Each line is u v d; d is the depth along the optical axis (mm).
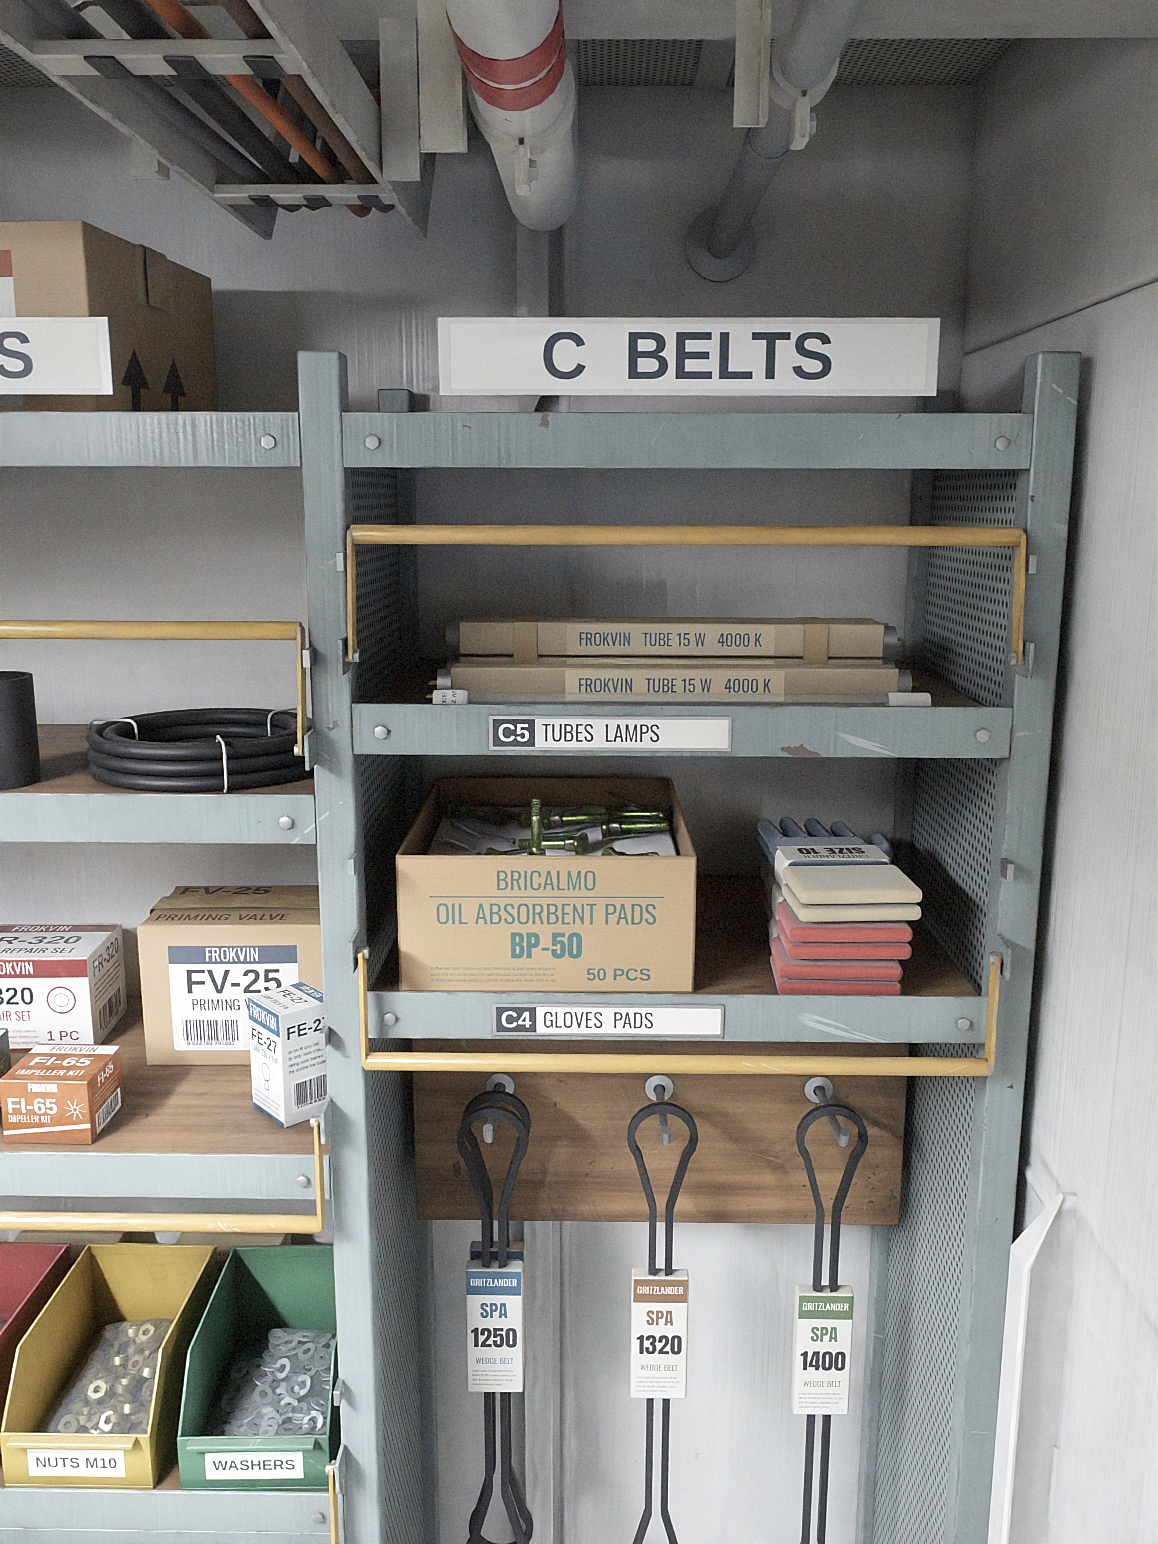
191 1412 1300
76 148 1401
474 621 1250
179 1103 1309
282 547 1485
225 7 642
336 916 1134
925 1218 1429
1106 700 1011
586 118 1386
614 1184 1485
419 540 1058
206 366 1351
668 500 1467
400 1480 1496
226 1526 1264
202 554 1488
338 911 1133
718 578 1484
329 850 1121
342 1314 1214
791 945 1162
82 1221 1170
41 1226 1170
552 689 1178
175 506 1477
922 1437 1436
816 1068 1127
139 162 913
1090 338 1049
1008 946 1099
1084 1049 1053
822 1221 1385
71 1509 1263
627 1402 1707
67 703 1526
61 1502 1262
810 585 1484
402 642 1464
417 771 1495
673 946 1169
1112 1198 993
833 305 1421
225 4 636
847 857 1242
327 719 1098
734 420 1042
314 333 1436
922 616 1448
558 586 1489
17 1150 1214
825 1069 1126
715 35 926
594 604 1492
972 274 1387
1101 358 1025
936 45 1251
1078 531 1073
